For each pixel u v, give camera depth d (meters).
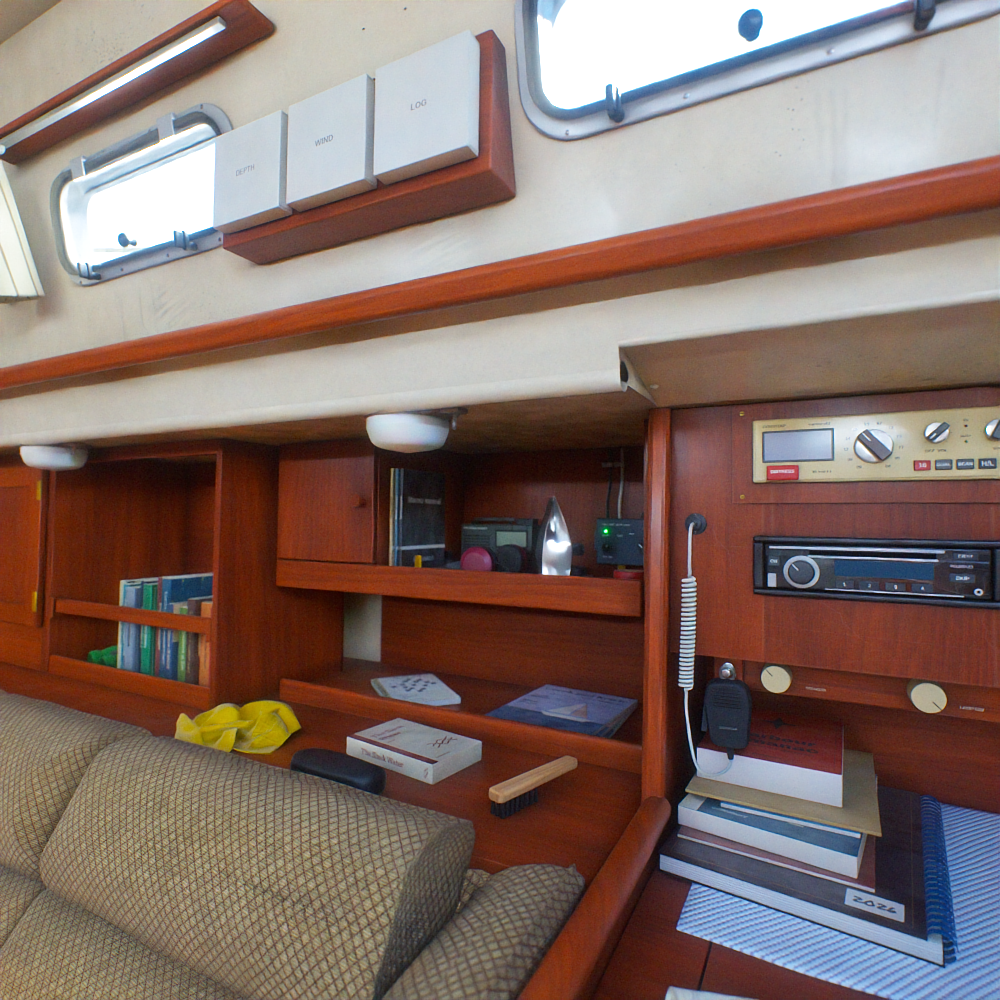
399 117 0.645
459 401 0.750
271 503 1.260
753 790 0.782
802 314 0.564
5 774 0.852
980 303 0.508
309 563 1.186
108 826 0.726
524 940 0.508
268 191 0.735
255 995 0.587
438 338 0.747
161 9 0.874
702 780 0.810
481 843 0.689
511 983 0.470
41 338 1.145
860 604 0.706
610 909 0.545
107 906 0.696
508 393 0.714
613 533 1.188
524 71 0.641
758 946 0.580
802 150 0.544
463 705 1.198
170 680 1.209
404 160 0.639
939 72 0.493
